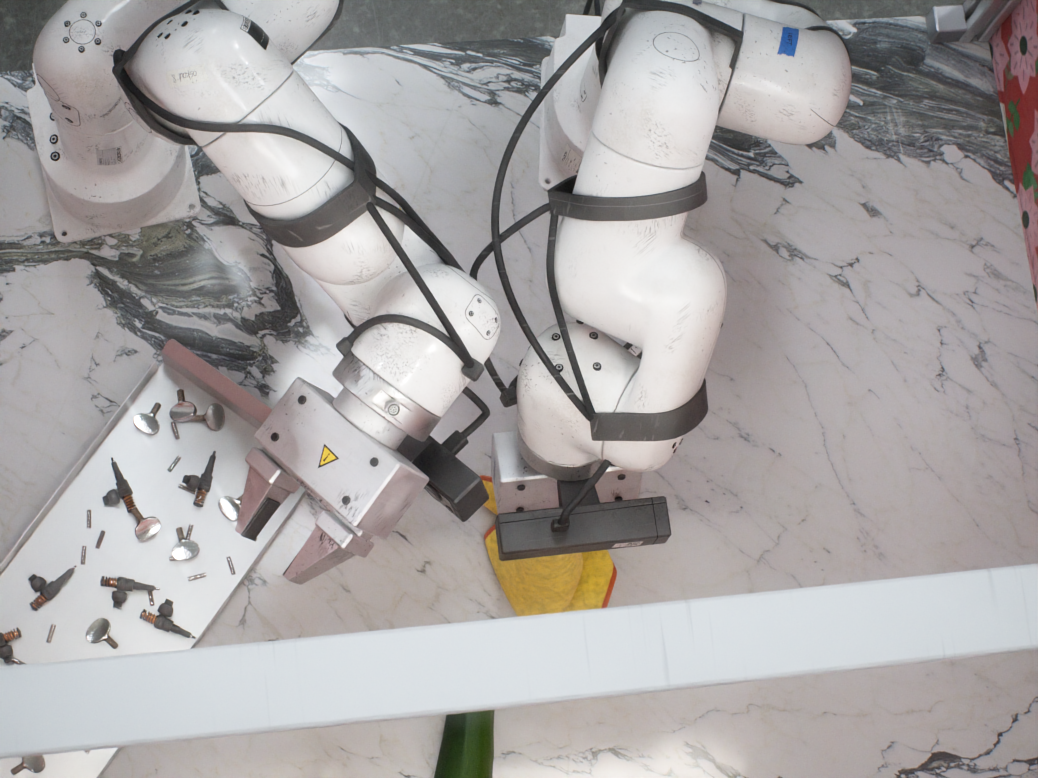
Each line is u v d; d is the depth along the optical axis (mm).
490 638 805
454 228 1736
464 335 1267
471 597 1660
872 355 1751
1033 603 834
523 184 1753
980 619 830
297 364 1691
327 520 1277
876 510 1718
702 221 1764
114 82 1464
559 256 1313
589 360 1342
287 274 1709
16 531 1630
